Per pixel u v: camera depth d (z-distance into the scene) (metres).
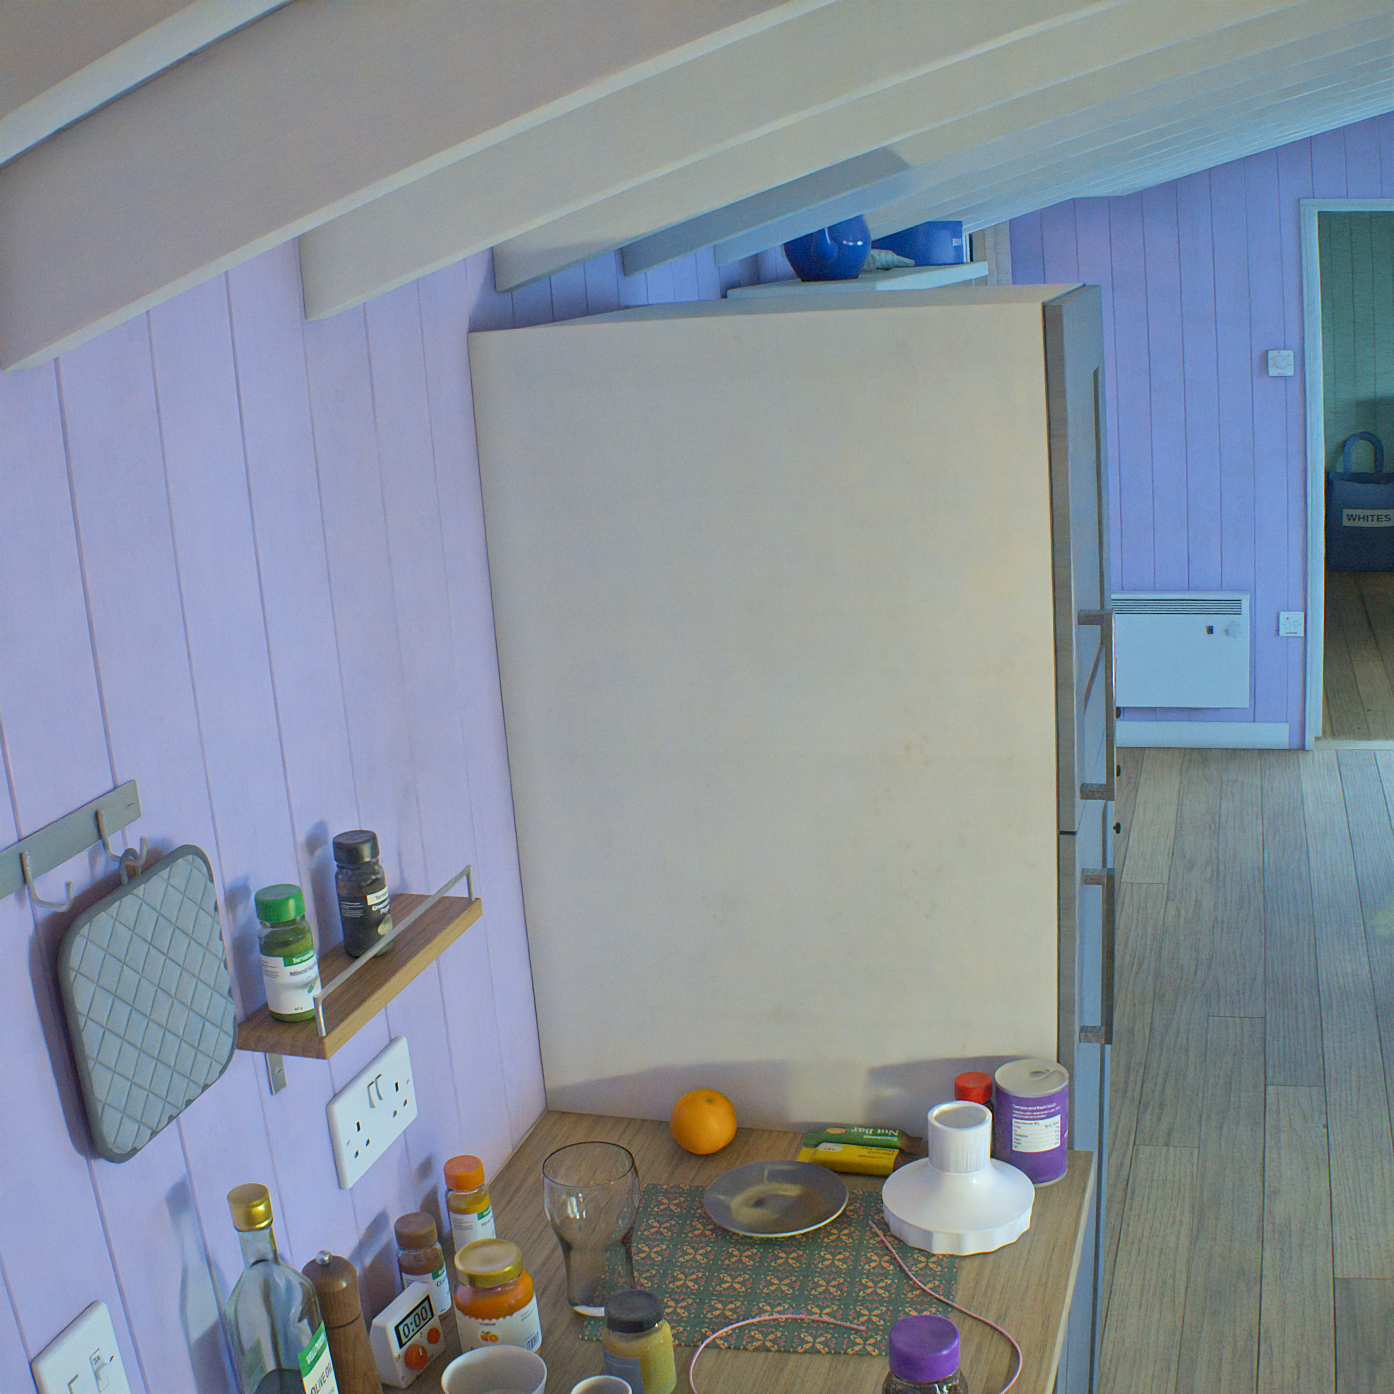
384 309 1.550
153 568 1.221
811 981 1.798
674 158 1.289
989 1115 1.622
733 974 1.823
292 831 1.418
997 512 1.609
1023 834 1.686
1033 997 1.728
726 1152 1.819
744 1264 1.602
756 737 1.743
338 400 1.477
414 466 1.617
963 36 1.199
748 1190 1.721
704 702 1.750
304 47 0.930
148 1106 1.171
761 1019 1.828
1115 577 5.946
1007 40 1.213
